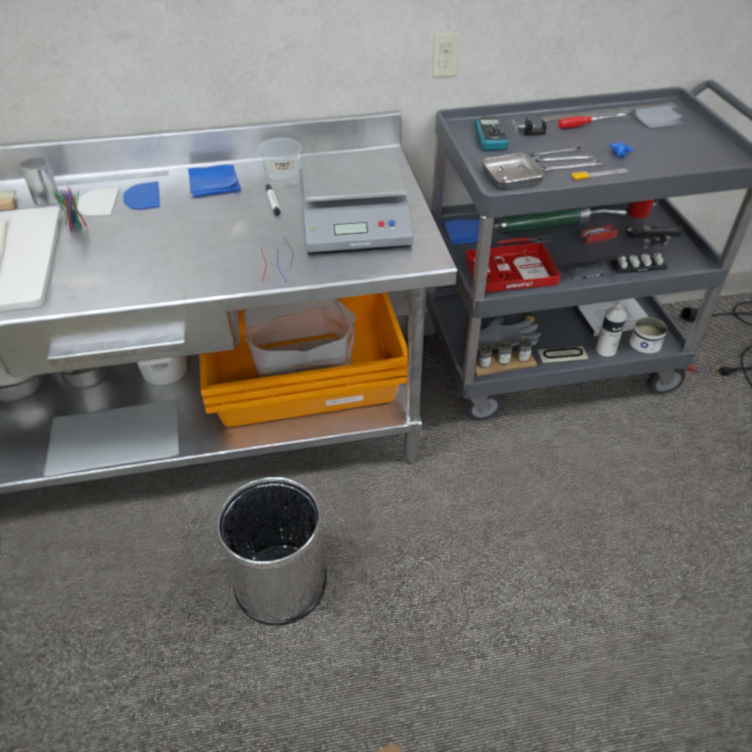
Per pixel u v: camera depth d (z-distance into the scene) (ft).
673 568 6.530
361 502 7.073
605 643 6.030
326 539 6.772
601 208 7.786
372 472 7.340
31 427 6.951
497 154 6.458
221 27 6.096
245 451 6.747
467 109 6.925
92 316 5.221
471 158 6.410
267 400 6.619
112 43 6.030
